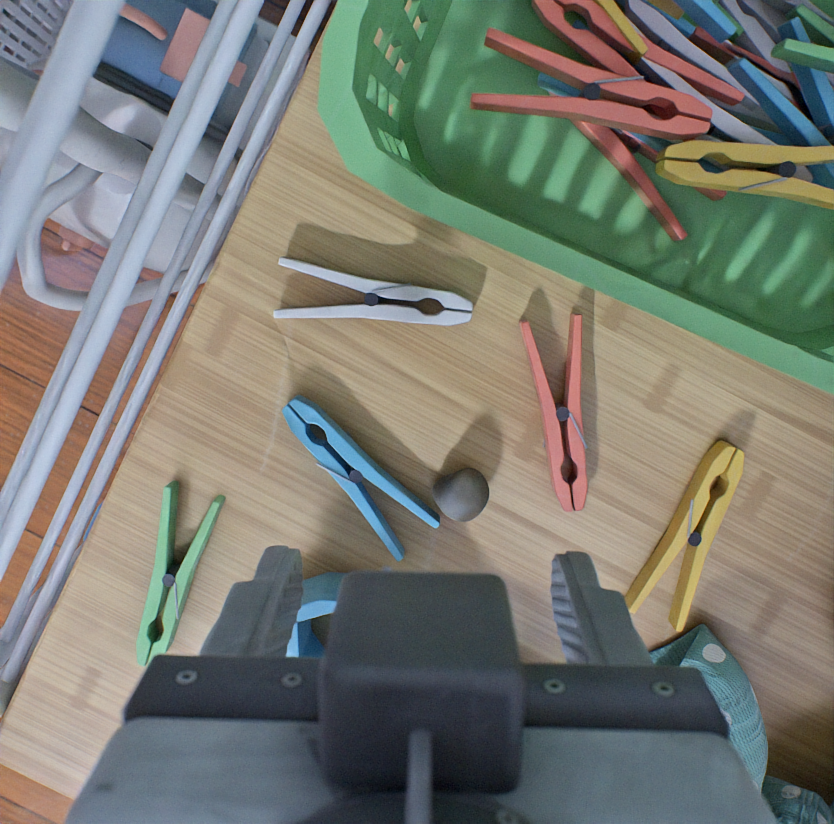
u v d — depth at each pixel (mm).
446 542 331
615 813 126
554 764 136
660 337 317
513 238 221
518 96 257
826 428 320
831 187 275
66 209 892
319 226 316
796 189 258
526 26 299
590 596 218
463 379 322
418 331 320
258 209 315
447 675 125
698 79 265
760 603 331
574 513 328
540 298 317
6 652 402
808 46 252
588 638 200
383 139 253
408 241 315
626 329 317
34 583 402
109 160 388
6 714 348
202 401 326
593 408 322
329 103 217
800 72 270
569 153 304
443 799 117
